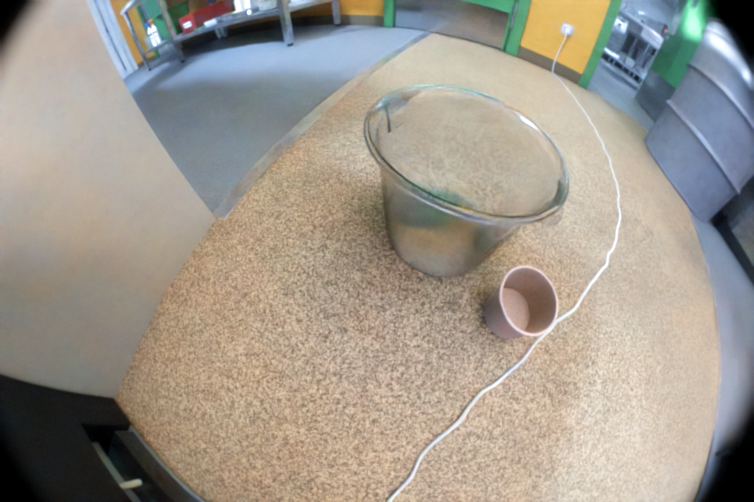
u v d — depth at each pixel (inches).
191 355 12.12
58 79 2.90
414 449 9.82
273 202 17.70
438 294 14.02
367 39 39.55
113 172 8.01
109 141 7.11
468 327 12.97
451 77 28.91
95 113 5.67
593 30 23.22
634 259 14.37
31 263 4.07
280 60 34.93
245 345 12.64
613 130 26.29
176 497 5.98
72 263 6.66
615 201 17.79
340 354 12.50
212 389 11.20
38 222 4.28
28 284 3.90
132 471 5.92
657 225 16.28
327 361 12.31
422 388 11.47
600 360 10.87
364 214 16.90
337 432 10.40
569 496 6.48
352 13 46.15
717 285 10.78
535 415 9.98
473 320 13.15
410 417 10.73
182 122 26.44
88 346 7.85
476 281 14.32
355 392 11.48
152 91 40.01
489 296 13.73
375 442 10.11
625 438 7.39
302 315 13.58
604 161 21.14
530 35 33.34
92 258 7.94
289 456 9.60
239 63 37.44
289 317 13.52
